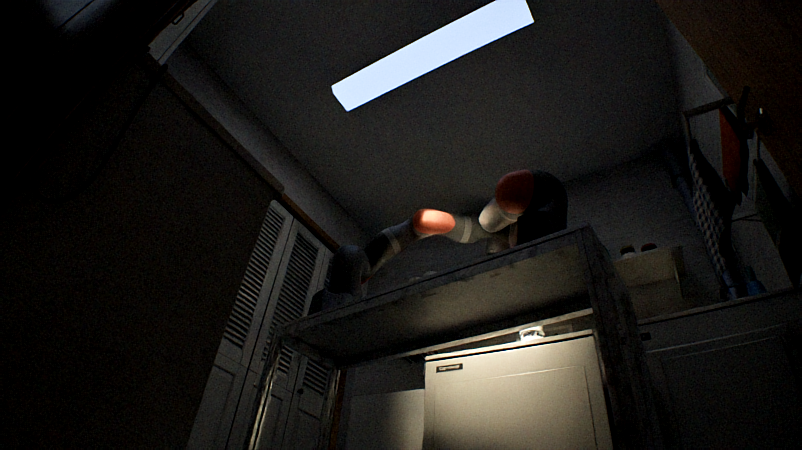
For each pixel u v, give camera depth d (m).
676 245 2.022
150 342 0.572
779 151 0.830
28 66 0.374
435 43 2.305
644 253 2.094
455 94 2.603
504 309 1.463
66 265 0.505
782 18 0.654
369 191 3.320
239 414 2.136
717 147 1.895
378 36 2.381
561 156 2.861
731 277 1.954
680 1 1.165
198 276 0.670
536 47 2.319
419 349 1.685
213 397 2.043
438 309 1.511
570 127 2.681
